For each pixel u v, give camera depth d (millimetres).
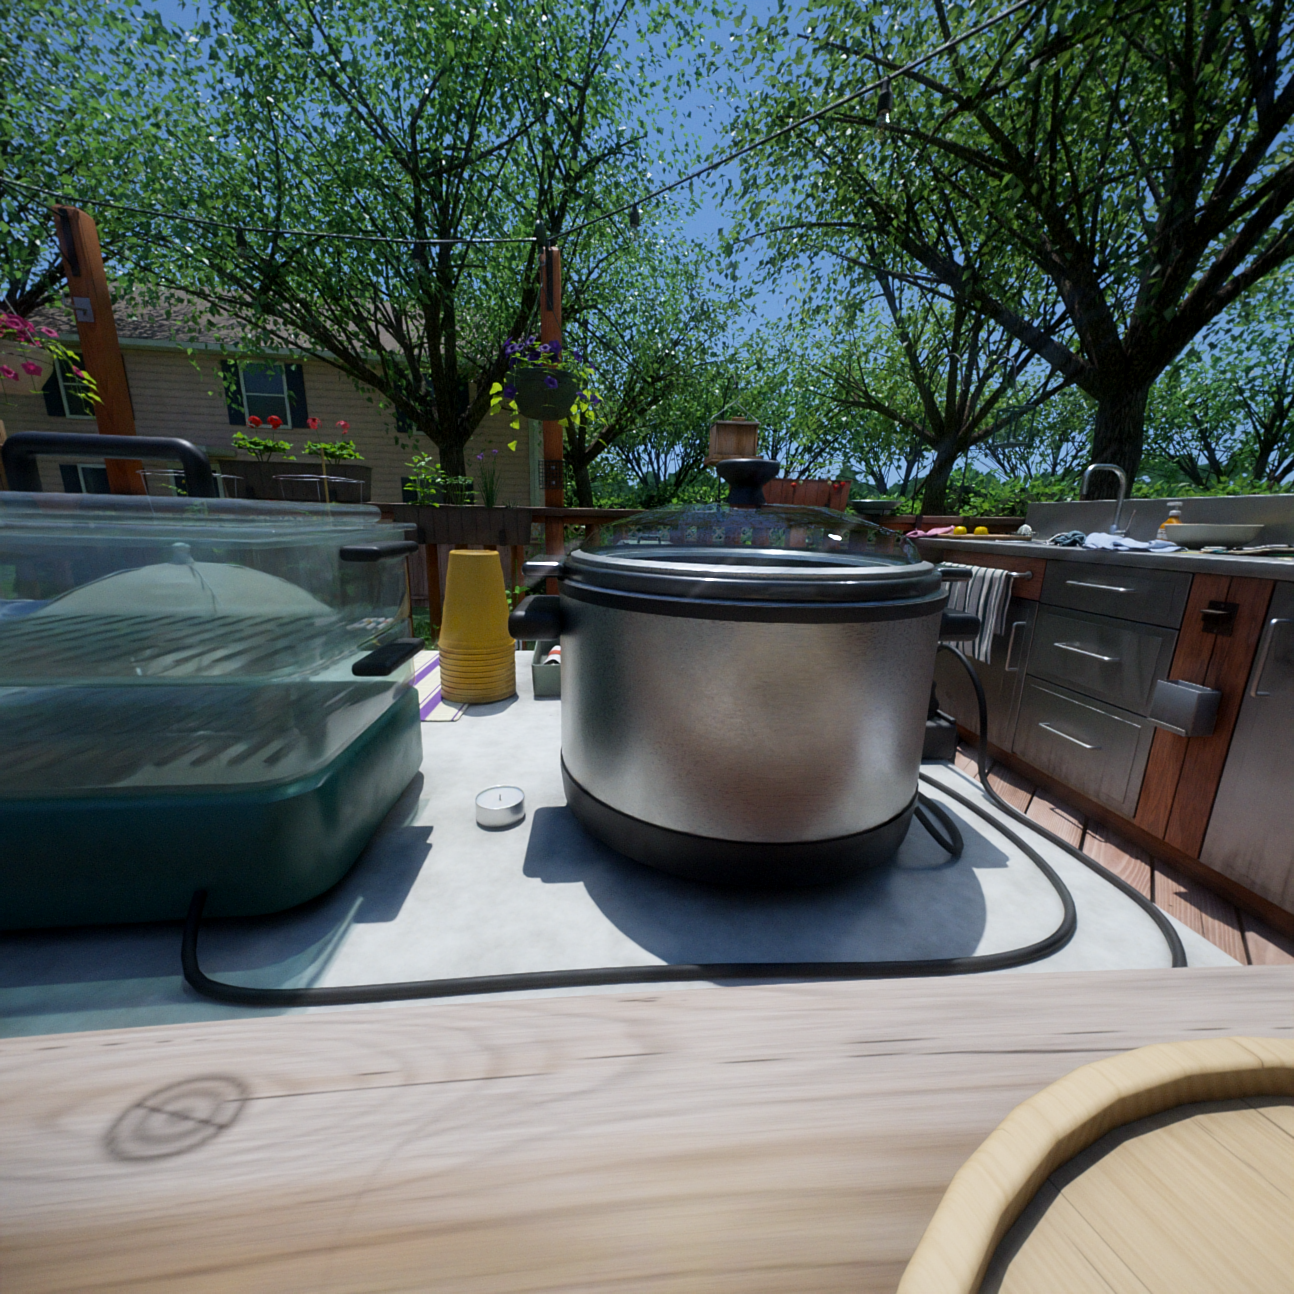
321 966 294
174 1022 262
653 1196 150
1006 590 2124
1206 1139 135
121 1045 189
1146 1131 136
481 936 316
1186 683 1516
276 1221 144
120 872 298
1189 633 1518
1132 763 1673
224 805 296
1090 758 1809
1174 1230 118
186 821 295
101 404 2459
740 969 291
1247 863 1390
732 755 313
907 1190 153
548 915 333
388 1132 163
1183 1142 134
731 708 307
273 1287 132
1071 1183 125
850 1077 182
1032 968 304
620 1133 164
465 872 371
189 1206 147
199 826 297
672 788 329
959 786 509
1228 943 1349
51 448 342
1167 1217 120
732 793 318
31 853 292
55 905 299
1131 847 1730
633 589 321
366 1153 158
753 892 358
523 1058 185
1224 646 1437
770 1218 146
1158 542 1731
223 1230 142
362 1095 173
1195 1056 144
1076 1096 133
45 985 282
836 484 2739
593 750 364
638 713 330
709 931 323
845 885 367
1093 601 1798
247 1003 272
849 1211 148
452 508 2470
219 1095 173
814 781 317
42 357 2055
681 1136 164
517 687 765
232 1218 144
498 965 296
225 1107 170
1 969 292
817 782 318
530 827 425
